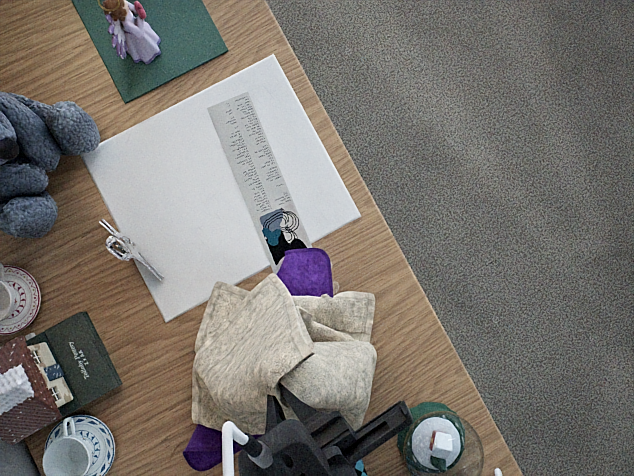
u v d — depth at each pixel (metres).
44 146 0.641
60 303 0.669
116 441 0.657
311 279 0.679
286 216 0.687
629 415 1.437
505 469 0.671
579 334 1.451
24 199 0.631
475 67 1.504
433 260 1.454
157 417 0.662
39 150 0.639
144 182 0.685
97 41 0.695
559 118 1.500
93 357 0.641
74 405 0.636
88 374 0.640
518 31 1.517
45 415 0.570
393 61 1.498
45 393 0.571
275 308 0.596
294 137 0.697
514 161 1.485
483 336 1.442
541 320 1.451
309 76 1.486
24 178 0.629
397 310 0.683
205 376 0.611
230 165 0.690
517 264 1.461
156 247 0.679
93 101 0.692
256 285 0.679
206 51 0.699
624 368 1.448
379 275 0.686
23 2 0.700
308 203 0.690
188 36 0.699
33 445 0.654
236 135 0.694
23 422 0.564
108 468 0.647
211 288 0.677
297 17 1.499
